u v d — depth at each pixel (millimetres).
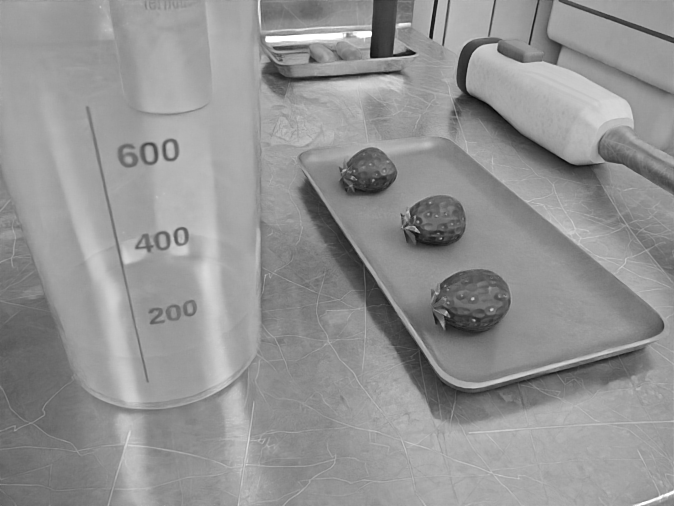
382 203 408
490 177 428
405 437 253
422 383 279
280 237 376
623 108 446
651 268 363
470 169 447
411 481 236
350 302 326
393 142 470
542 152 496
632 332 307
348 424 258
